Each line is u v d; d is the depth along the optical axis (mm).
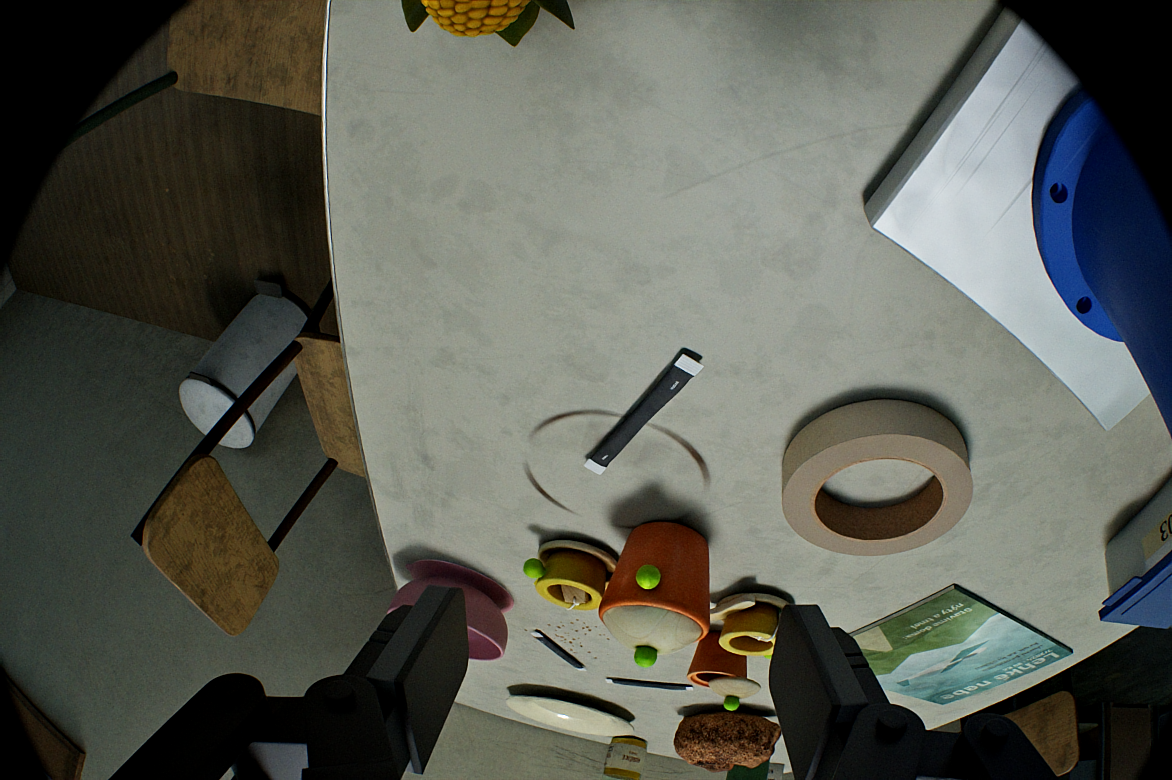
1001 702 2604
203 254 1217
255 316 1215
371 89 186
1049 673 495
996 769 57
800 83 157
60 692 812
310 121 884
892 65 138
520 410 336
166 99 801
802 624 103
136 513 1148
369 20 158
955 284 185
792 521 322
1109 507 269
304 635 1116
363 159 217
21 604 876
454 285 271
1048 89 104
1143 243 89
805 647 97
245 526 757
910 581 392
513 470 386
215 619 729
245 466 1308
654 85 172
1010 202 148
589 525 421
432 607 106
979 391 242
